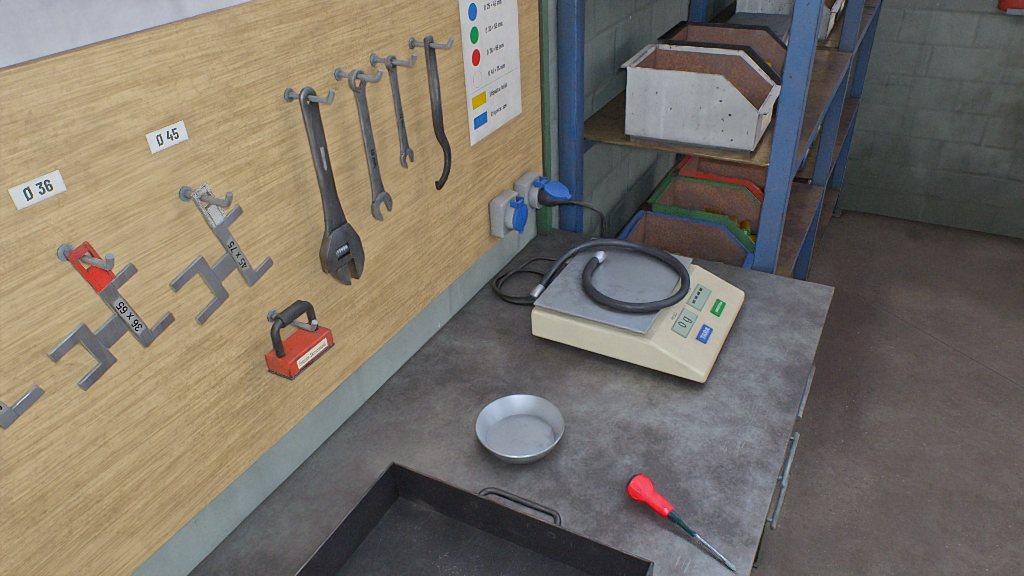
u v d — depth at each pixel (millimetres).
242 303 949
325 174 976
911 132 3424
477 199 1443
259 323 984
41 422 741
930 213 3565
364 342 1212
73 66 689
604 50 1923
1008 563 1962
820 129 3059
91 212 737
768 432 1183
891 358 2717
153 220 803
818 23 1381
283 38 908
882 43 3296
